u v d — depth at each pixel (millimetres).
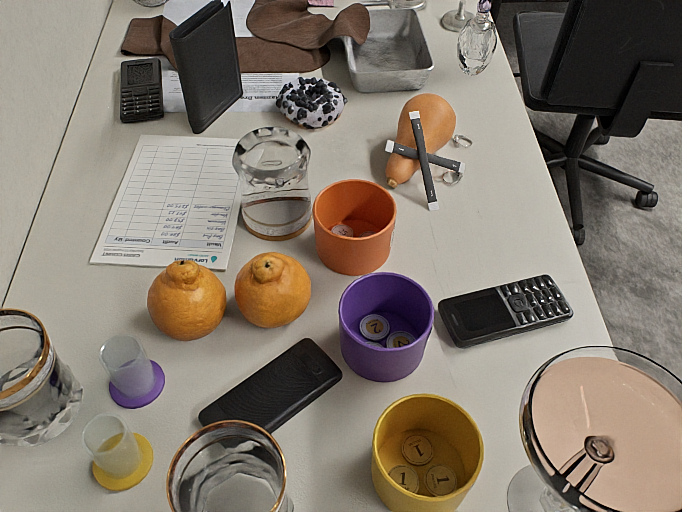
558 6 2693
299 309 558
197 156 729
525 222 673
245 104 797
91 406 534
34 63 690
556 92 1449
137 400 532
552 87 1446
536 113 2226
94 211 677
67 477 495
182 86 707
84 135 757
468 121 781
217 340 576
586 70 1391
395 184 691
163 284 536
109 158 731
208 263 628
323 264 634
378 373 535
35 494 487
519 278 625
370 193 633
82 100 800
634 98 1421
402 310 583
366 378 549
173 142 744
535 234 663
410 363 533
